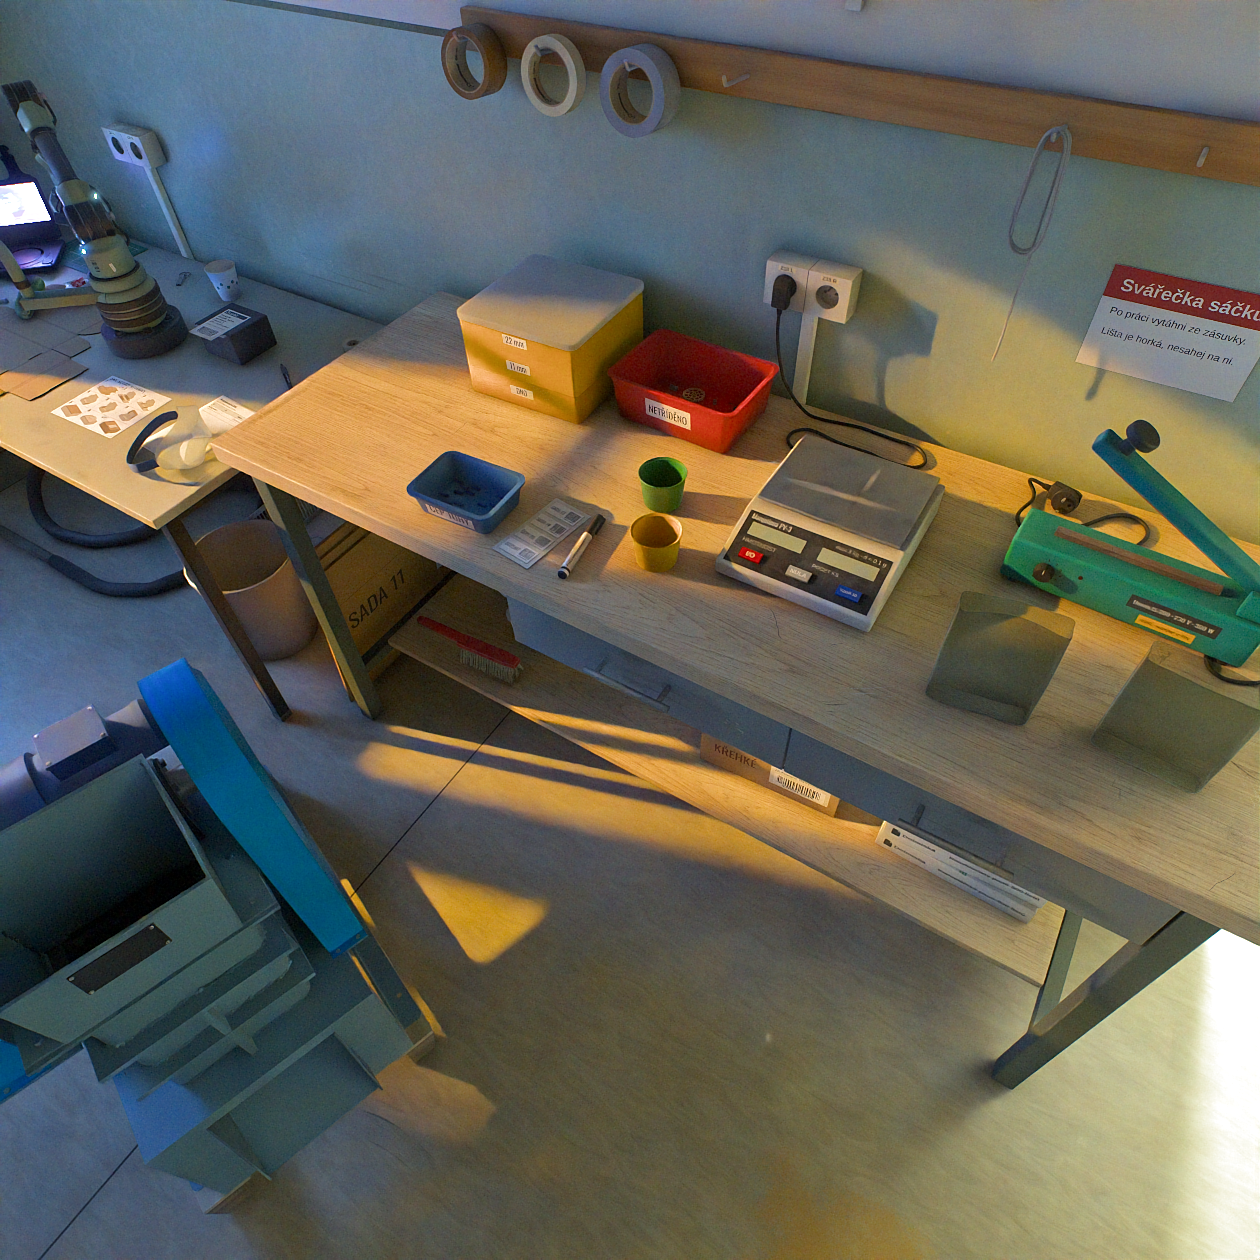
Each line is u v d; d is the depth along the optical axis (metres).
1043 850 1.049
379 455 1.464
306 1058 1.437
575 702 1.916
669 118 1.282
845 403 1.507
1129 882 0.957
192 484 1.648
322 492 1.402
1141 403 1.237
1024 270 1.157
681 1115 1.543
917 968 1.703
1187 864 0.936
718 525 1.322
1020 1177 1.466
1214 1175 1.460
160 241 2.351
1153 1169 1.469
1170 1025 1.620
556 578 1.256
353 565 1.916
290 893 1.217
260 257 2.151
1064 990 1.667
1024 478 1.376
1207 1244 1.398
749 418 1.448
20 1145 1.541
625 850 1.889
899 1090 1.560
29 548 2.557
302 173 1.866
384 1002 1.565
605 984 1.700
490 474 1.365
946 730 1.061
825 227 1.316
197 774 1.021
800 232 1.343
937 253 1.252
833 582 1.178
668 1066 1.597
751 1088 1.569
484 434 1.495
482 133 1.543
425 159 1.654
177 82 1.889
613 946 1.749
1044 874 1.080
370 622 2.084
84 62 2.017
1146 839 0.957
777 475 1.280
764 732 1.211
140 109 2.020
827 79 1.159
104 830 1.030
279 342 1.988
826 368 1.481
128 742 1.444
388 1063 1.531
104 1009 0.999
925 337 1.347
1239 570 1.043
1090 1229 1.416
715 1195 1.462
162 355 1.965
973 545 1.277
